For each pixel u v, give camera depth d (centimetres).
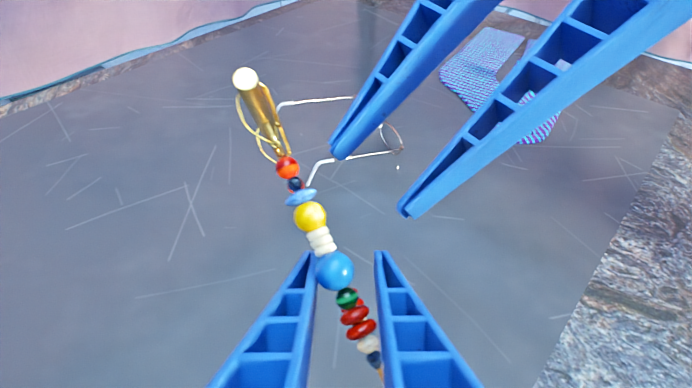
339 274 11.8
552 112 13.4
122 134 54.9
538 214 48.0
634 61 76.7
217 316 37.4
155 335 35.9
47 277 39.4
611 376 35.2
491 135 12.6
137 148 53.1
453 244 44.4
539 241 45.2
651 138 59.6
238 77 11.6
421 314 10.5
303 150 54.2
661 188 52.3
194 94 62.3
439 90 66.2
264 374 9.0
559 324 38.3
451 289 40.4
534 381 34.5
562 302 39.9
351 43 76.4
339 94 64.1
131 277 39.8
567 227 46.8
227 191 48.4
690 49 75.8
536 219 47.5
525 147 56.8
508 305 39.5
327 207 47.3
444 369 9.0
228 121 58.0
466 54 74.5
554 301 40.0
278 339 10.3
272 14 84.2
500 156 55.2
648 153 57.1
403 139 56.8
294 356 8.9
